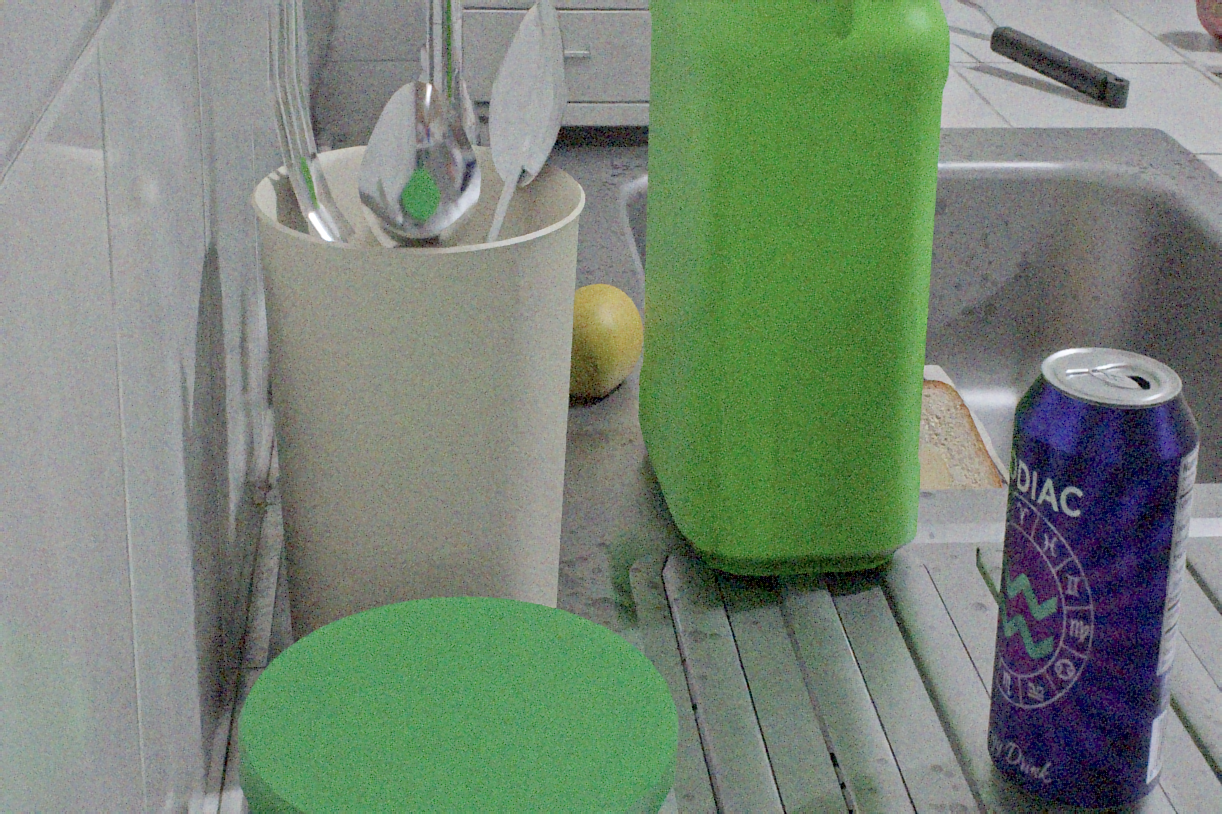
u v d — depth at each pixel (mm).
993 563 805
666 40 792
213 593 683
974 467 1123
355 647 593
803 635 748
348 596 673
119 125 479
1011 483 637
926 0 736
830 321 753
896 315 758
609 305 939
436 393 644
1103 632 620
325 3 1577
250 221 850
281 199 695
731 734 684
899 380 767
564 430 696
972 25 1719
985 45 1652
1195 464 621
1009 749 650
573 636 603
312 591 684
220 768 665
